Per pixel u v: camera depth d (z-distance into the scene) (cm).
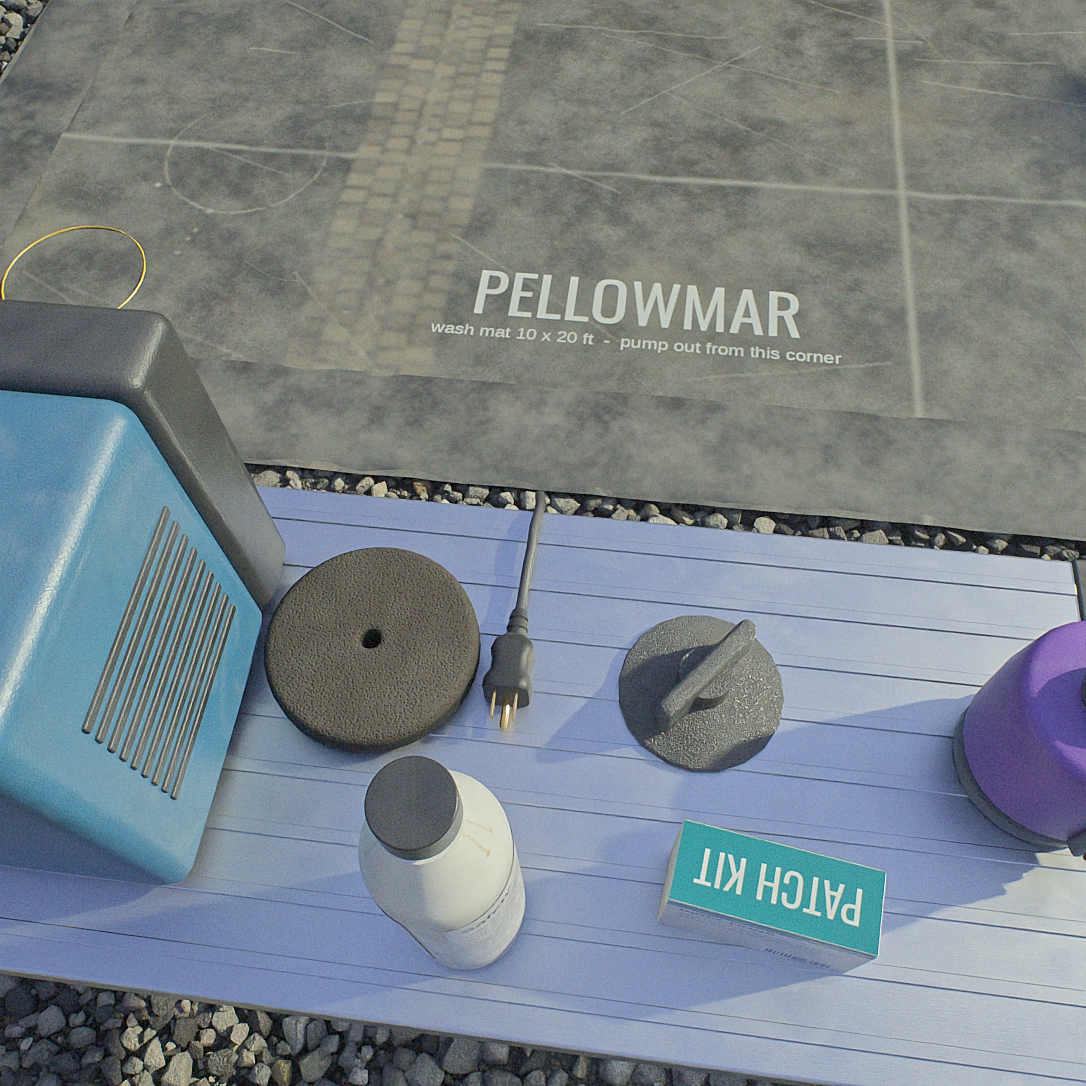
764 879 47.6
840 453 127.5
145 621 45.0
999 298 140.4
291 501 67.4
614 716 59.2
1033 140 156.5
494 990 51.7
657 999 51.5
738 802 56.4
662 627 61.3
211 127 163.3
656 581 63.6
